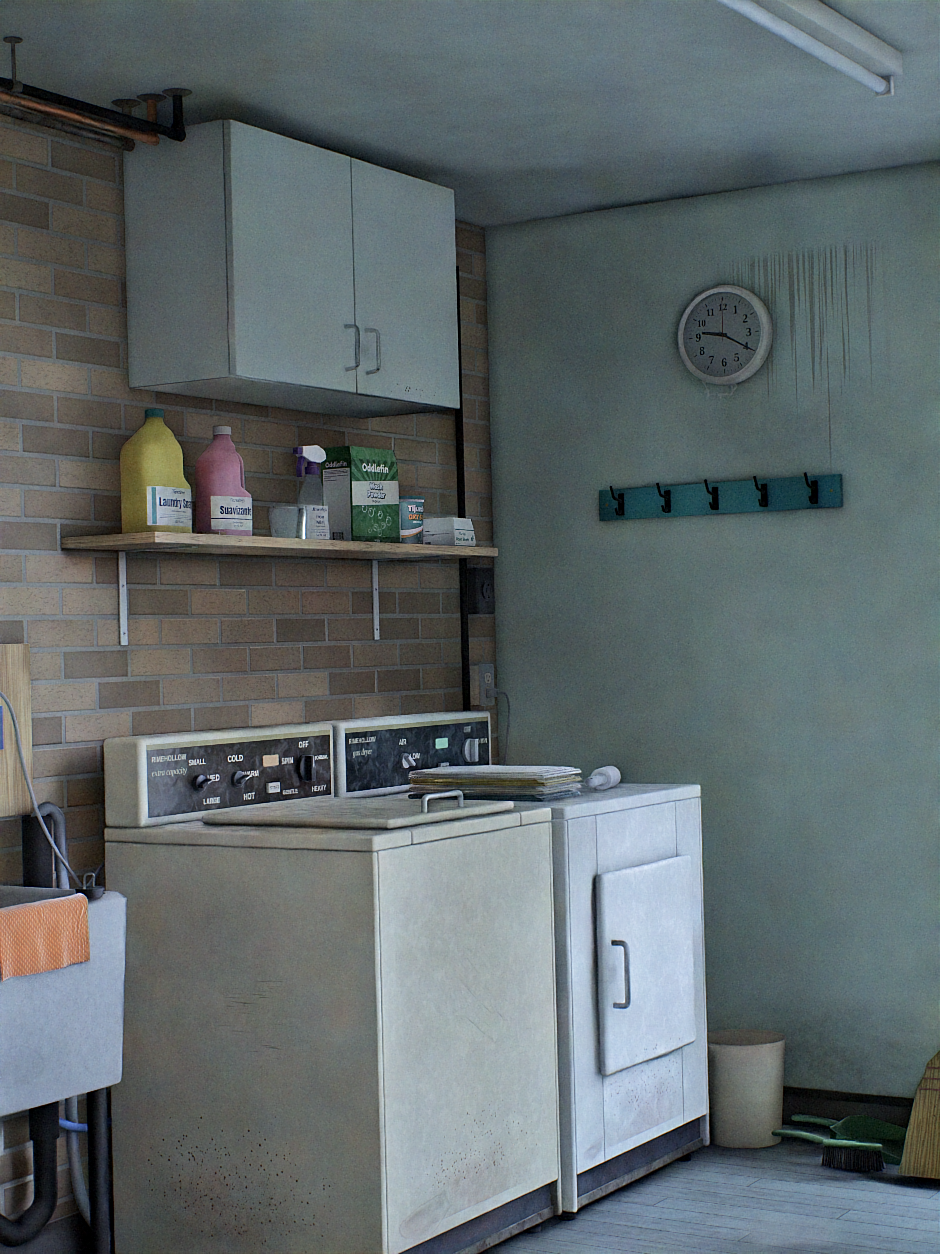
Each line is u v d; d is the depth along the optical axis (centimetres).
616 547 573.4
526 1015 446.1
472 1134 426.7
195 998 422.9
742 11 367.7
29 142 439.3
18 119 436.7
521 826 446.8
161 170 458.2
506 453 591.6
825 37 397.7
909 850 530.1
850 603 537.8
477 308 590.1
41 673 438.4
